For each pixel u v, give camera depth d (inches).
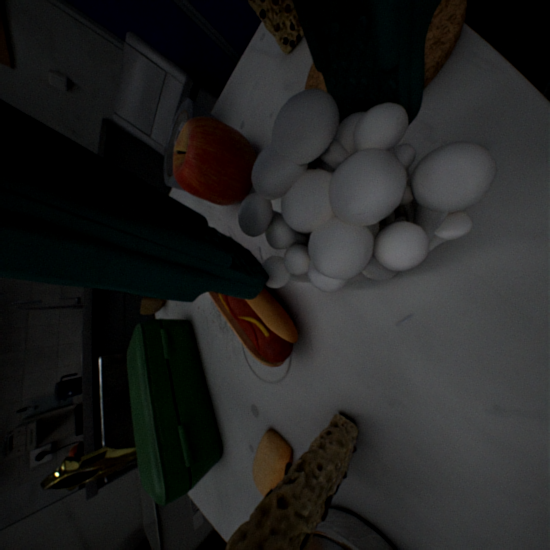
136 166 54.27
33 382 38.06
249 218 2.46
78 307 46.52
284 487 2.53
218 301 6.41
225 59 33.51
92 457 9.02
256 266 2.71
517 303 2.47
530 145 2.37
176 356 9.00
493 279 2.67
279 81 6.24
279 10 4.83
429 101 3.26
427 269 3.29
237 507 7.23
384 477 3.57
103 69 40.73
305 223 2.06
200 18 27.50
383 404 3.70
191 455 6.90
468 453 2.72
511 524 2.28
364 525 3.61
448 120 3.06
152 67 24.58
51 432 31.49
